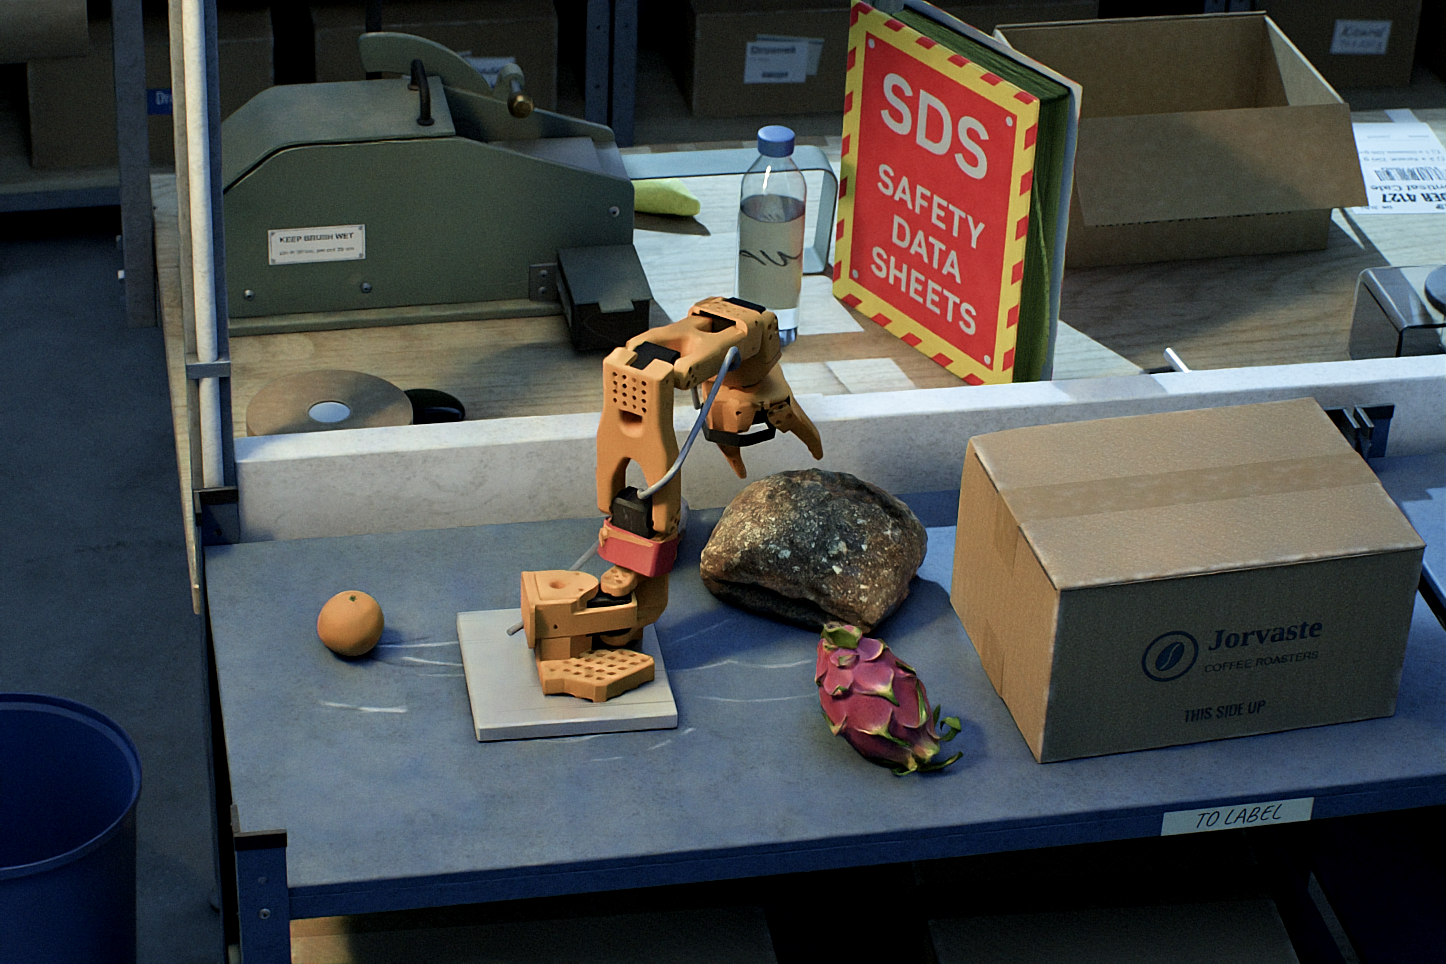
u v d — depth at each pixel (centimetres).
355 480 265.7
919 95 292.3
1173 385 278.9
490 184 299.7
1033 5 514.5
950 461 276.6
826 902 290.4
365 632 247.9
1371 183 338.1
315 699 245.6
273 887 226.1
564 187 301.4
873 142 300.0
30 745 342.4
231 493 260.6
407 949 252.1
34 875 317.8
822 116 517.7
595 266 301.5
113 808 340.7
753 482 262.3
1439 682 253.4
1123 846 273.1
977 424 275.1
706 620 256.7
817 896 291.1
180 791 388.5
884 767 241.4
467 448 266.2
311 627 253.5
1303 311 314.0
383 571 260.6
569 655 245.6
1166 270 319.8
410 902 229.8
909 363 302.1
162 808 385.6
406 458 265.5
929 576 263.2
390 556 262.4
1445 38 538.1
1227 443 251.7
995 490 245.3
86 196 490.9
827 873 293.9
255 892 226.1
